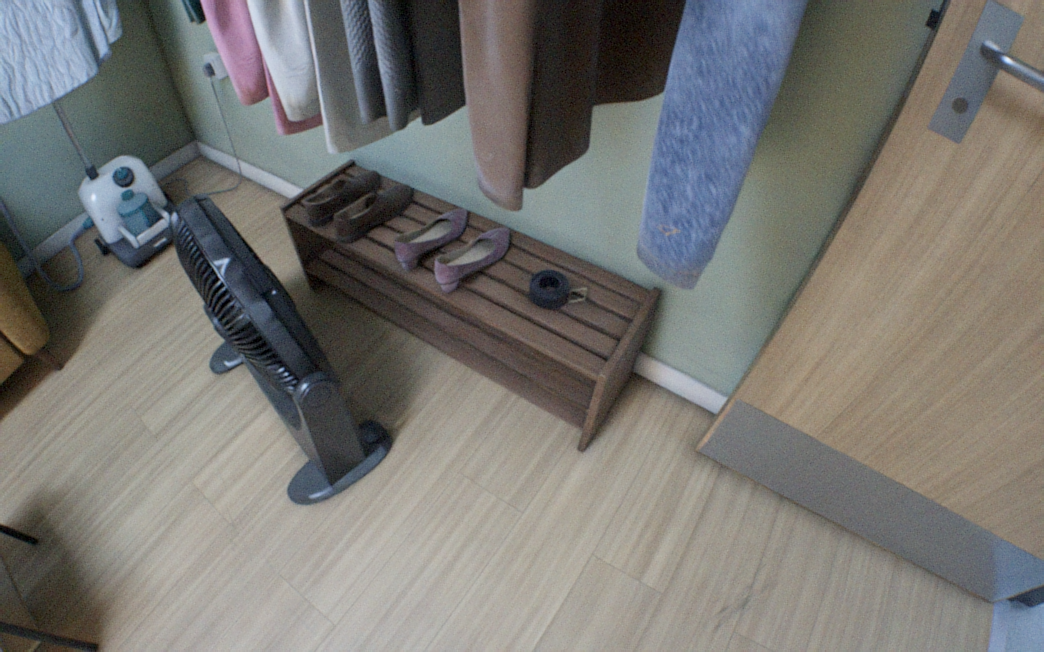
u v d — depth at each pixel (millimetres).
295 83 474
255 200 1789
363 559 968
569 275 1088
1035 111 345
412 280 1069
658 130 294
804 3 196
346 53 501
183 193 1841
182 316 1392
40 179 1424
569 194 1045
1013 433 581
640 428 1195
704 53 243
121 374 1237
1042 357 488
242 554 949
